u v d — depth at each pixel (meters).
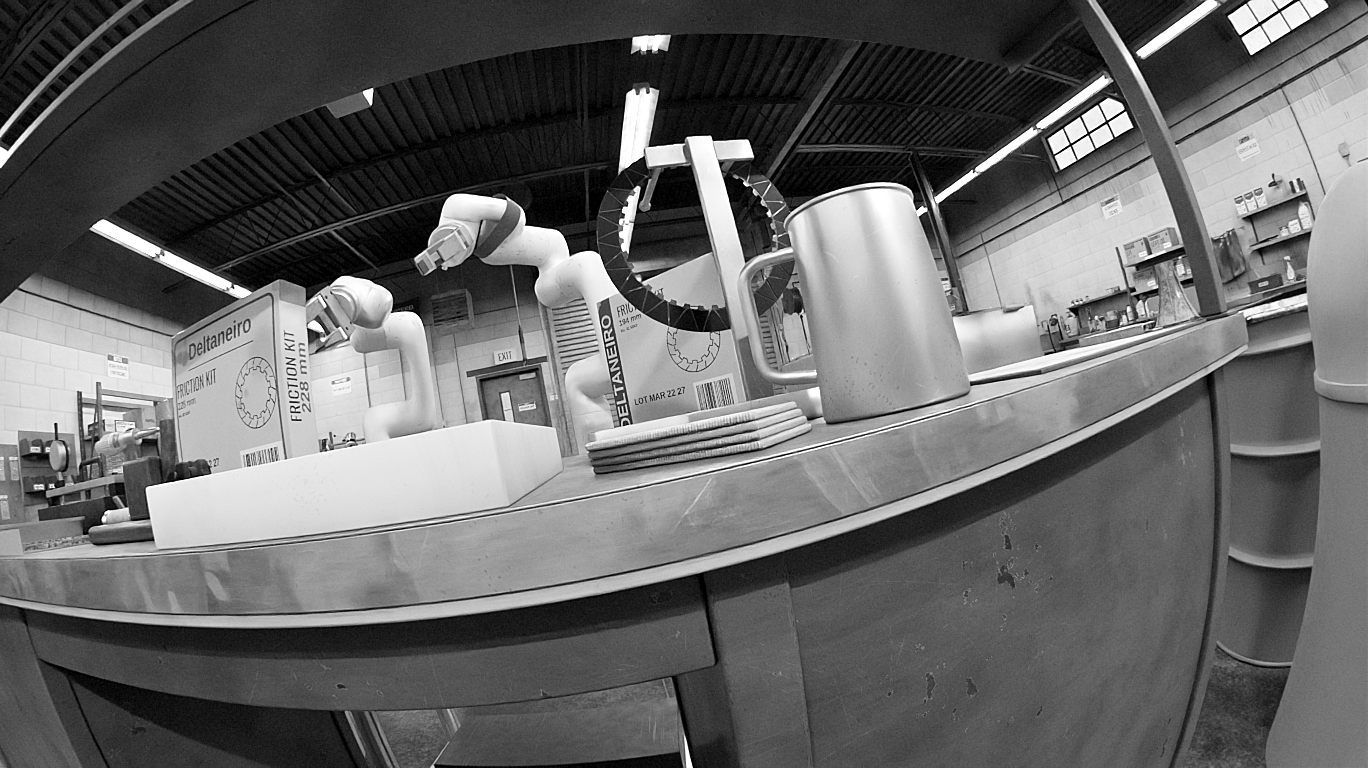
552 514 0.189
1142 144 3.693
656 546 0.193
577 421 1.040
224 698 0.191
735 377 0.626
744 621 0.225
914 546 0.247
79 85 0.177
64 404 2.355
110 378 3.071
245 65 0.302
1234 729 0.364
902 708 0.239
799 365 0.778
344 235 5.899
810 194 7.869
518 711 1.599
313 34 0.311
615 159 4.730
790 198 7.826
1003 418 0.215
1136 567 0.269
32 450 1.765
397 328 1.052
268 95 0.358
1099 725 0.256
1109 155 4.288
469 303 6.229
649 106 3.455
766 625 0.226
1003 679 0.247
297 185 4.338
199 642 0.193
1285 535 0.455
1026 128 4.165
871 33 0.473
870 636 0.240
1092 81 3.027
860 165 6.985
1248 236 2.532
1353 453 0.185
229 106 0.341
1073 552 0.260
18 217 0.231
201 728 0.358
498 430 0.201
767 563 0.229
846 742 0.233
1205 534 0.287
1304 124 1.218
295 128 3.506
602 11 0.405
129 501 0.259
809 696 0.234
